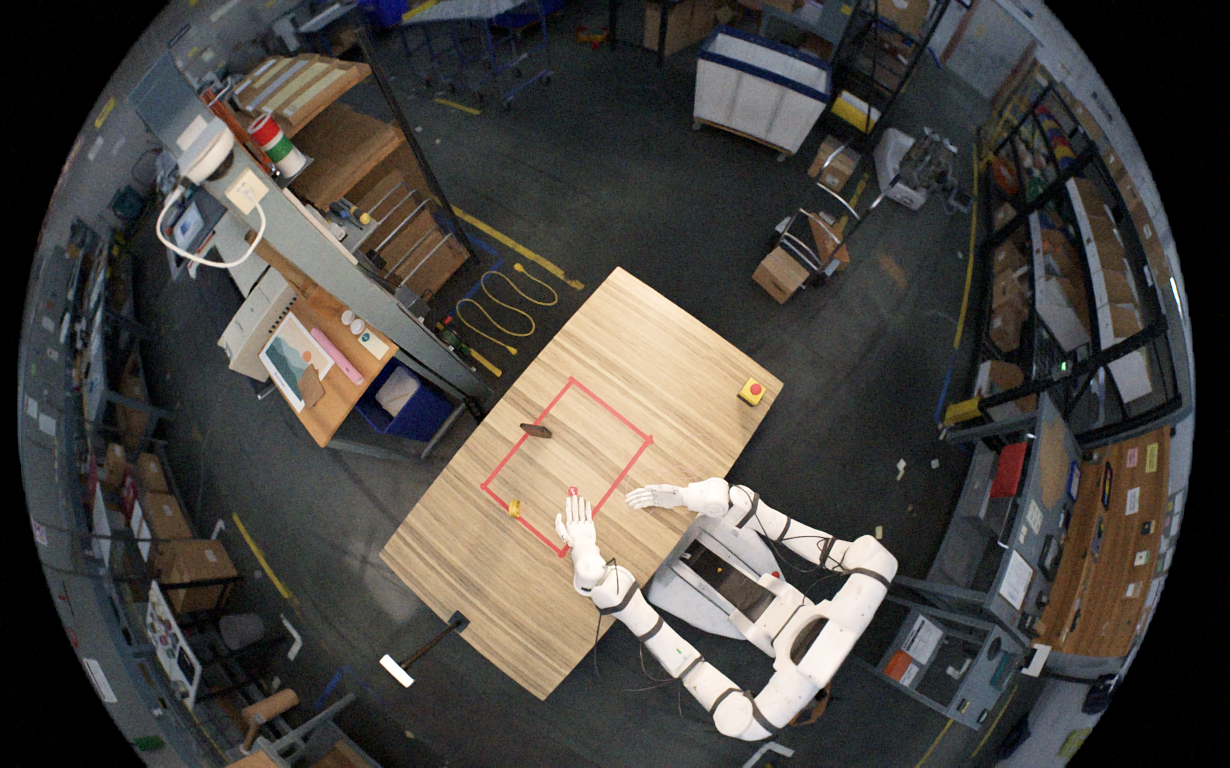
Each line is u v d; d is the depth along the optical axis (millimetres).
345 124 1218
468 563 1126
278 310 1220
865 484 1888
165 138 225
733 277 2213
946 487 1861
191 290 2334
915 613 1414
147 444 1759
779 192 2407
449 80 2640
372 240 1740
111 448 1229
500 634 1068
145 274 2496
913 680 1307
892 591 1718
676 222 2318
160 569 1450
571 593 1105
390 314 1024
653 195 2379
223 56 2691
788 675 600
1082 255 960
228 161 329
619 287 1366
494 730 1555
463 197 2401
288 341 1162
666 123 2591
